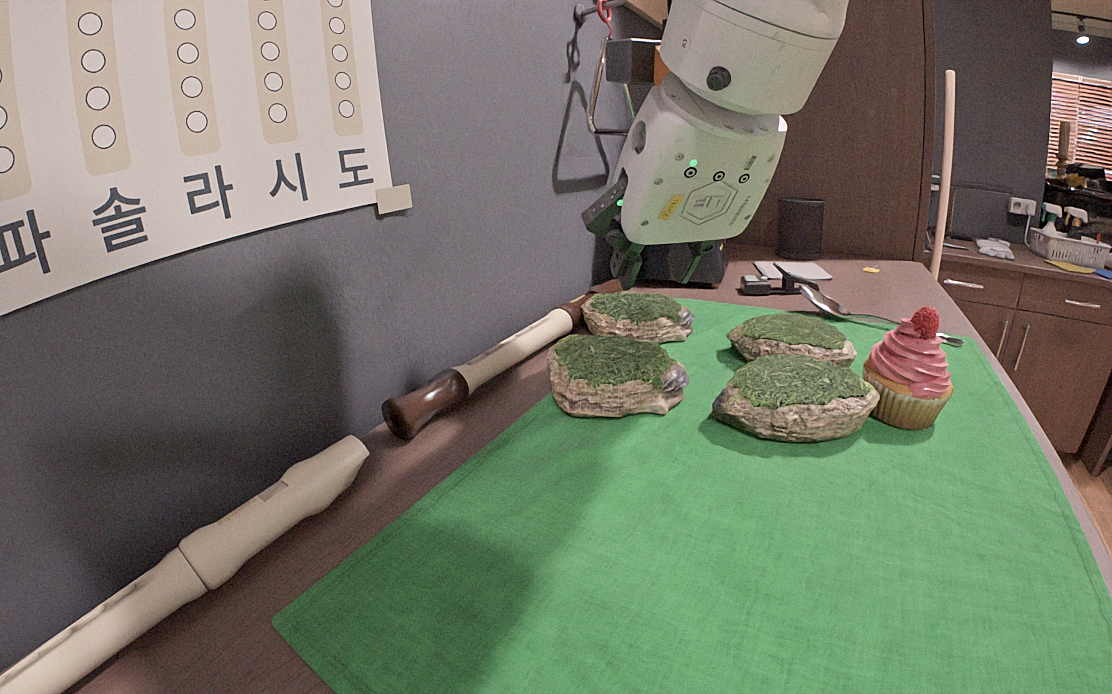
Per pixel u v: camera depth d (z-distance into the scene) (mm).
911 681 110
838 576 161
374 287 316
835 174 673
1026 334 1037
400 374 350
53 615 138
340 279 290
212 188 203
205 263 210
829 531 185
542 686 137
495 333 446
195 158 191
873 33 539
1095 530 132
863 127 615
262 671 138
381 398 336
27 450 135
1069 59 2512
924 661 115
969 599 130
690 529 202
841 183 673
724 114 224
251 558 196
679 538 198
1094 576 112
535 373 376
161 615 145
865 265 625
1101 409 1009
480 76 365
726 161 244
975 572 141
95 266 157
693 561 184
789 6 148
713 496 221
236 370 235
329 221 275
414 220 337
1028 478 179
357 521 224
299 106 236
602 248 616
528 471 257
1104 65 2278
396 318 338
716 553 186
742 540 191
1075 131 2793
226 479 234
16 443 130
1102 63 2284
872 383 258
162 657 134
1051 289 971
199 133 189
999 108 1162
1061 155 1395
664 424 288
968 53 1148
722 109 228
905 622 132
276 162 233
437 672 143
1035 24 936
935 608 133
